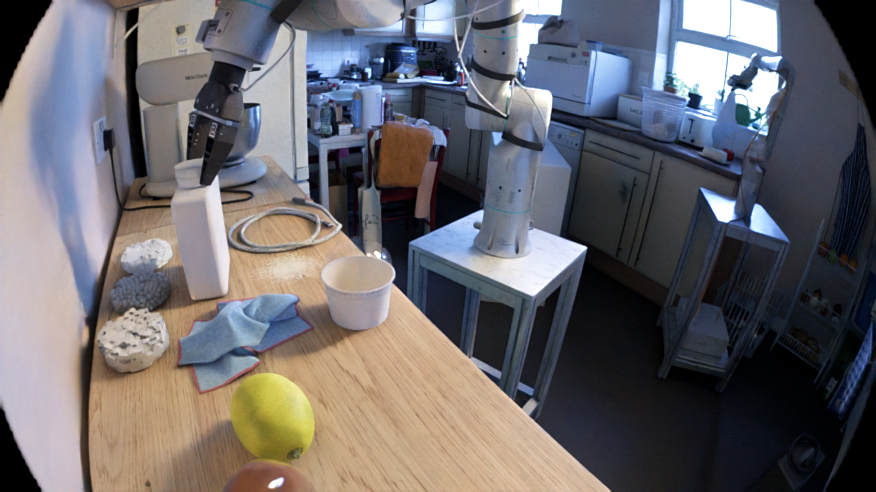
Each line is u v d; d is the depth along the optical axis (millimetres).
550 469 352
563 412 1542
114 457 295
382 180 2147
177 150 916
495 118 946
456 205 3460
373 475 340
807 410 1378
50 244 361
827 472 934
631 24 2449
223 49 449
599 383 1689
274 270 641
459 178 3694
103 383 377
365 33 3532
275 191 965
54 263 368
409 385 447
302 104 1398
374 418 401
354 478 335
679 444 1356
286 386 344
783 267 1925
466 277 1036
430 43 4229
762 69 1439
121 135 963
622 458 1324
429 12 3659
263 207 873
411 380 454
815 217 1671
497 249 1079
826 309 1465
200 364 437
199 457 326
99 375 386
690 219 1923
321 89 3274
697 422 1448
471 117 960
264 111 1333
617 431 1444
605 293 2356
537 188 1920
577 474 345
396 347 503
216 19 443
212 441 347
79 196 517
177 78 828
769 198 1941
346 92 2523
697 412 1500
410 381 453
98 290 563
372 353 490
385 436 382
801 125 1622
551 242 1181
